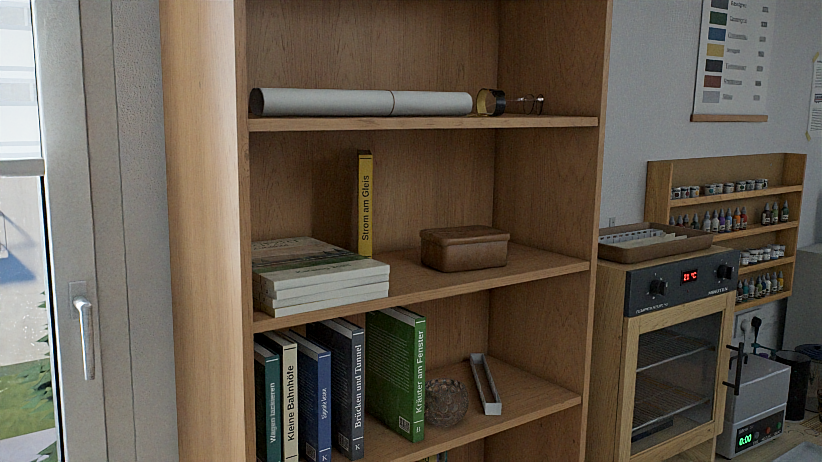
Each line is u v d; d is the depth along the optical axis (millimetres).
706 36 2199
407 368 1340
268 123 1045
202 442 1258
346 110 1184
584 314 1550
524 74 1627
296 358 1186
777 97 2509
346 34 1444
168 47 1212
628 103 2035
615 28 1955
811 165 2730
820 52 2639
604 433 1685
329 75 1435
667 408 2044
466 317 1757
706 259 1750
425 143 1603
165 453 1377
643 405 2005
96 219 1243
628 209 2109
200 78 1107
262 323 1089
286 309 1111
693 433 1838
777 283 2609
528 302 1684
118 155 1248
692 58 2182
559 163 1568
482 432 1409
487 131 1706
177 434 1386
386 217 1570
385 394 1412
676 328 1997
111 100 1228
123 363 1308
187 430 1319
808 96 2636
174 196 1257
